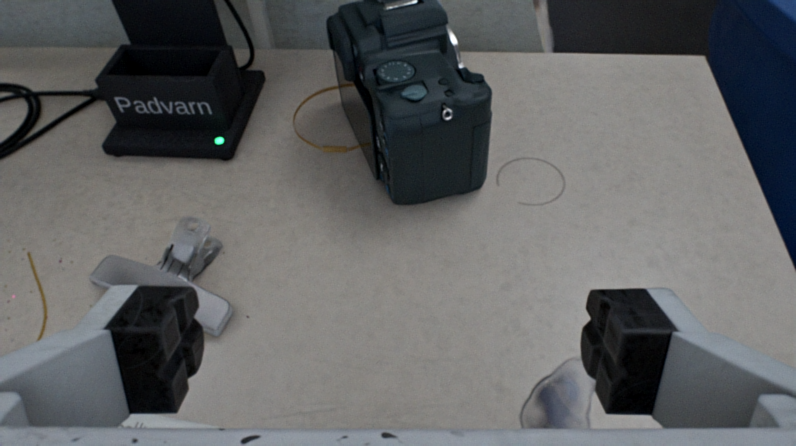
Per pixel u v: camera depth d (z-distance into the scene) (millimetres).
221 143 374
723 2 746
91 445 59
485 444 60
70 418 90
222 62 368
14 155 395
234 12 403
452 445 60
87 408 92
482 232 331
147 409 100
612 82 417
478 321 293
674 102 399
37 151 397
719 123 382
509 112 400
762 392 83
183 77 359
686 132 378
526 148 375
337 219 342
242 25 409
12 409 74
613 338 99
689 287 300
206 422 265
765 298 293
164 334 95
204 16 367
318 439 61
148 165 382
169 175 375
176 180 371
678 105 397
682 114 390
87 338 90
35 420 85
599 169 359
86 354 90
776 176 679
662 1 2249
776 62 632
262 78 425
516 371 274
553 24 2174
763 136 678
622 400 101
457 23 462
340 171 369
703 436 62
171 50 382
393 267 317
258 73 424
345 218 343
